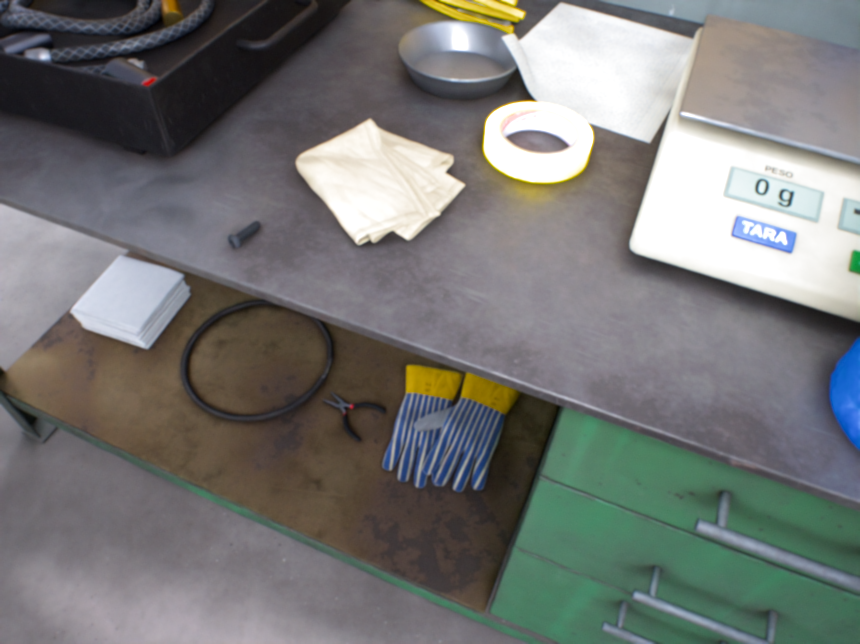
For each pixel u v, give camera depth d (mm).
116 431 1242
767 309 527
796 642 686
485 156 652
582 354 491
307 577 1251
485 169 638
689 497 564
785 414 460
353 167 604
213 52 623
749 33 661
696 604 714
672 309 524
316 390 1307
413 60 762
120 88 569
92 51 716
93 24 721
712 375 481
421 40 769
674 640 816
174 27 752
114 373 1331
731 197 530
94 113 609
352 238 568
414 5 877
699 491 551
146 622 1185
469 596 1062
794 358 494
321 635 1182
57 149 644
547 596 878
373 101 713
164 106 583
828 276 497
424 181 602
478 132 679
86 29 718
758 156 541
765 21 843
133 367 1342
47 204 588
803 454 439
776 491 508
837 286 494
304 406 1293
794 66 618
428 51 779
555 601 880
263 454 1221
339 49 790
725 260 514
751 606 666
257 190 607
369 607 1218
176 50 746
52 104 624
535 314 516
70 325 1411
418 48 768
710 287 541
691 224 527
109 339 1388
